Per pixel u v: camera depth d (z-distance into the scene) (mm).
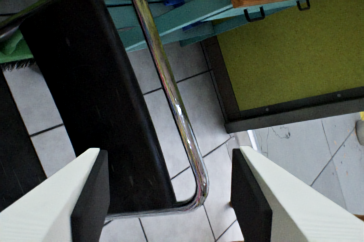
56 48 590
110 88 569
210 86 2093
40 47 604
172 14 957
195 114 1947
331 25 1721
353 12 1656
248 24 1947
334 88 1790
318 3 1727
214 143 2028
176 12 948
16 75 1256
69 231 67
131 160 587
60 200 66
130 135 576
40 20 581
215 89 2125
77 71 588
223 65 2087
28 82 1283
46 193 69
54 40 585
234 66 2060
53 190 70
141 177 584
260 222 71
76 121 623
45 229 56
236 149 99
